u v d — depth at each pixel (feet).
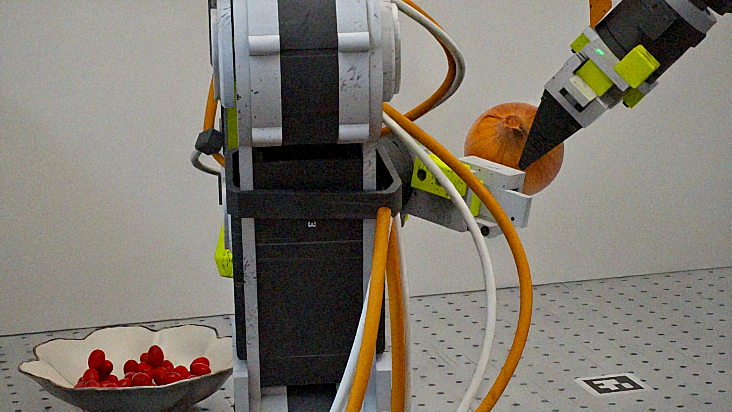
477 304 6.102
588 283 6.338
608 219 6.354
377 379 2.961
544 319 5.898
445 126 6.130
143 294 5.966
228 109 3.109
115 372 5.260
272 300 2.901
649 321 5.843
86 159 5.831
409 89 6.071
